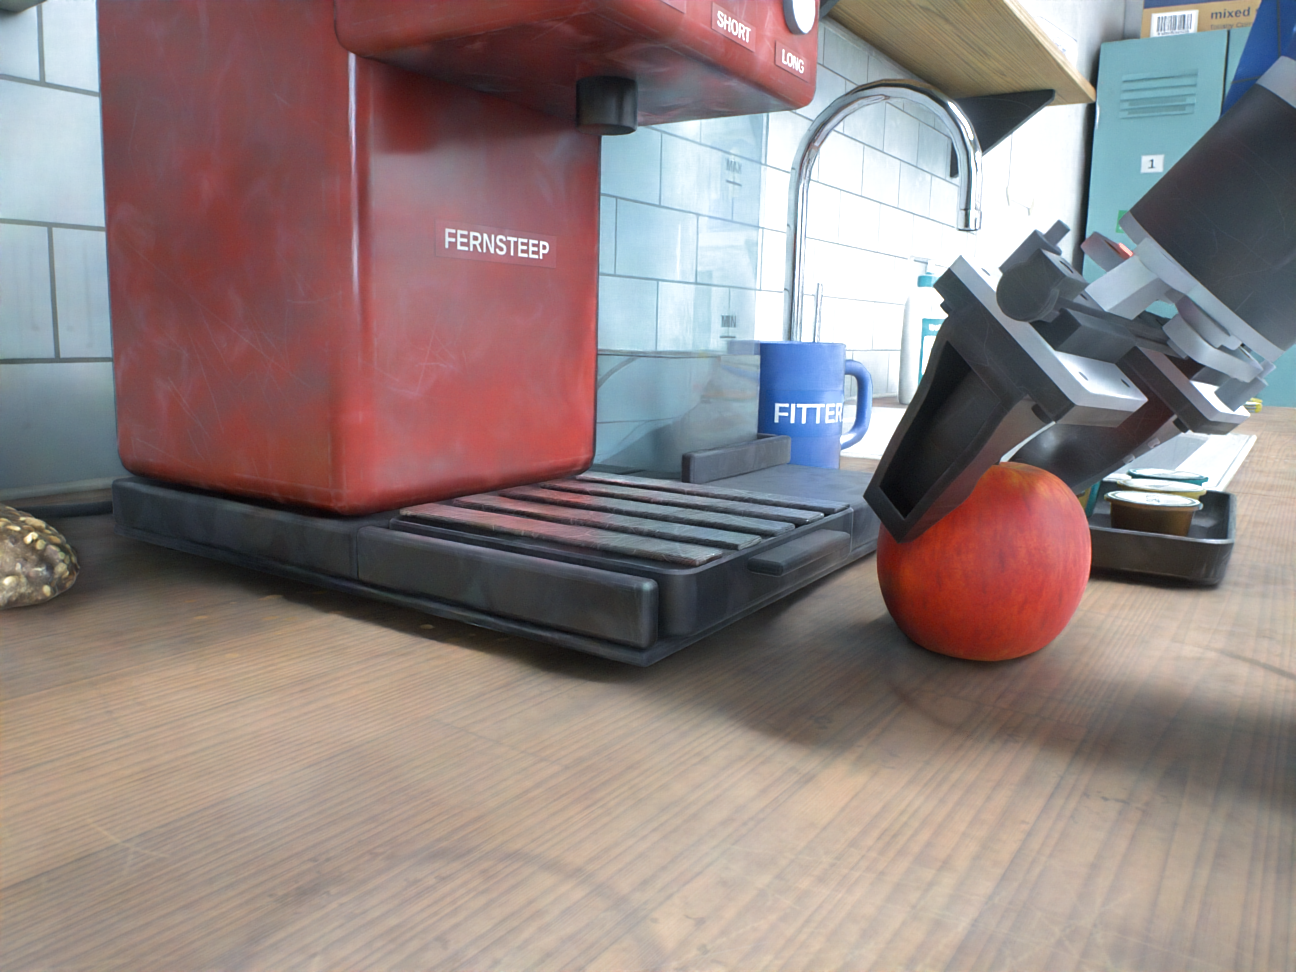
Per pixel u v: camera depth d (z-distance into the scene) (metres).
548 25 0.274
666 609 0.276
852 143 1.366
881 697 0.267
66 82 0.520
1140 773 0.222
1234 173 0.229
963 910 0.168
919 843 0.190
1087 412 0.219
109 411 0.562
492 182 0.368
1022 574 0.273
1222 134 0.236
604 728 0.242
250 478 0.359
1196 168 0.239
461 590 0.305
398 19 0.291
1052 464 0.327
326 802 0.200
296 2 0.313
